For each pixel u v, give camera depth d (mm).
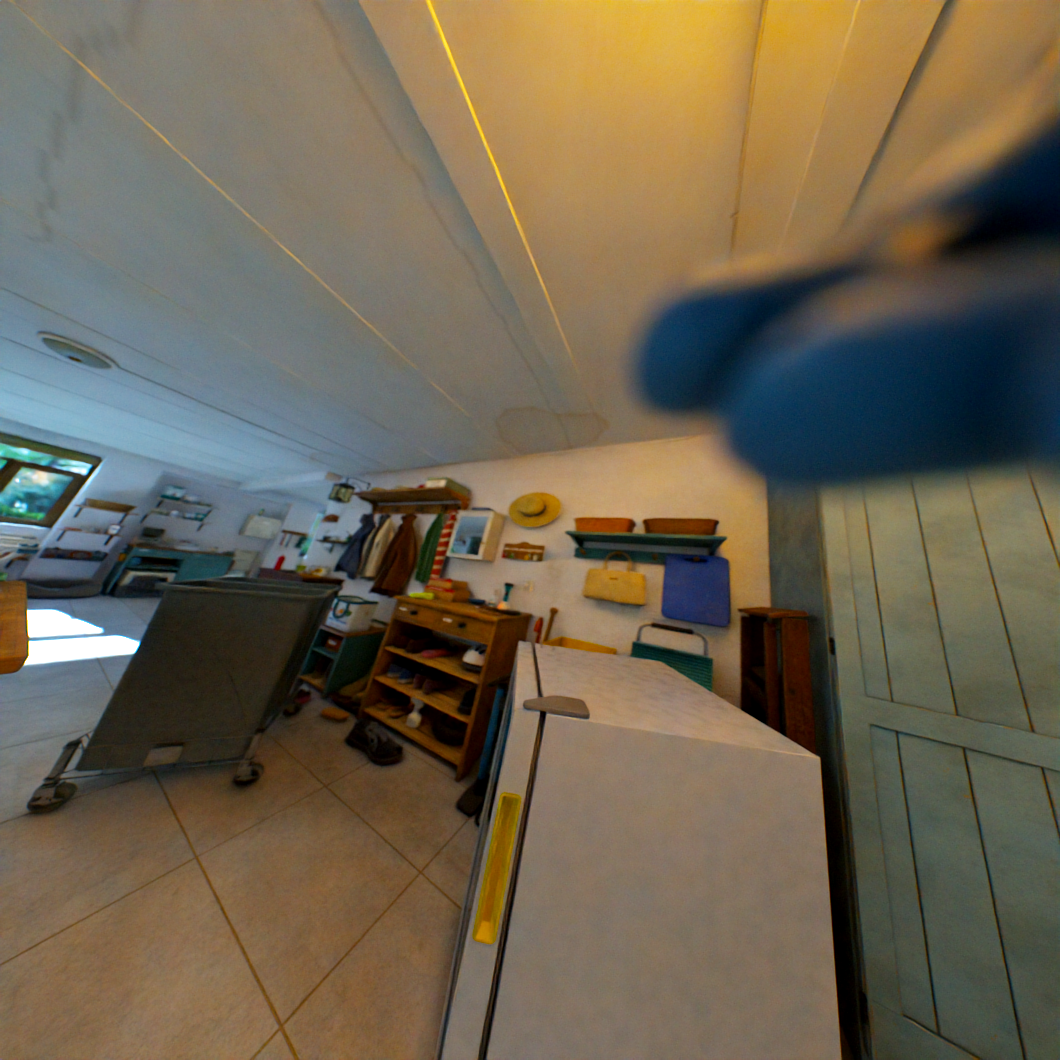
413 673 1521
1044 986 473
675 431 1567
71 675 1526
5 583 726
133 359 1566
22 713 1189
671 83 509
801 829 378
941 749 597
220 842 788
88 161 729
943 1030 496
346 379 1492
